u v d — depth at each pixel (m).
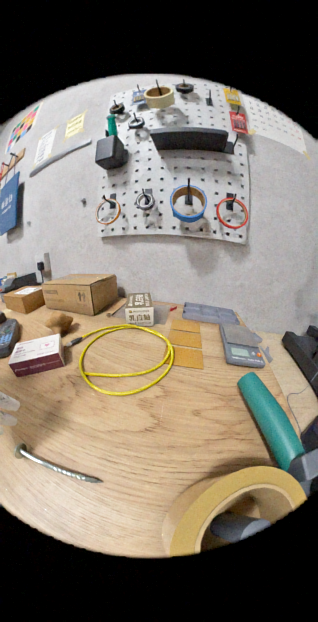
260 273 0.354
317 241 0.225
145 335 0.291
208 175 0.254
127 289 0.502
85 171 0.323
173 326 0.324
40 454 0.074
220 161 0.220
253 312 0.414
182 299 0.466
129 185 0.318
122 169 0.293
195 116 0.142
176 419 0.134
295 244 0.269
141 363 0.219
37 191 0.381
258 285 0.372
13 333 0.223
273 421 0.082
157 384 0.182
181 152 0.233
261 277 0.358
